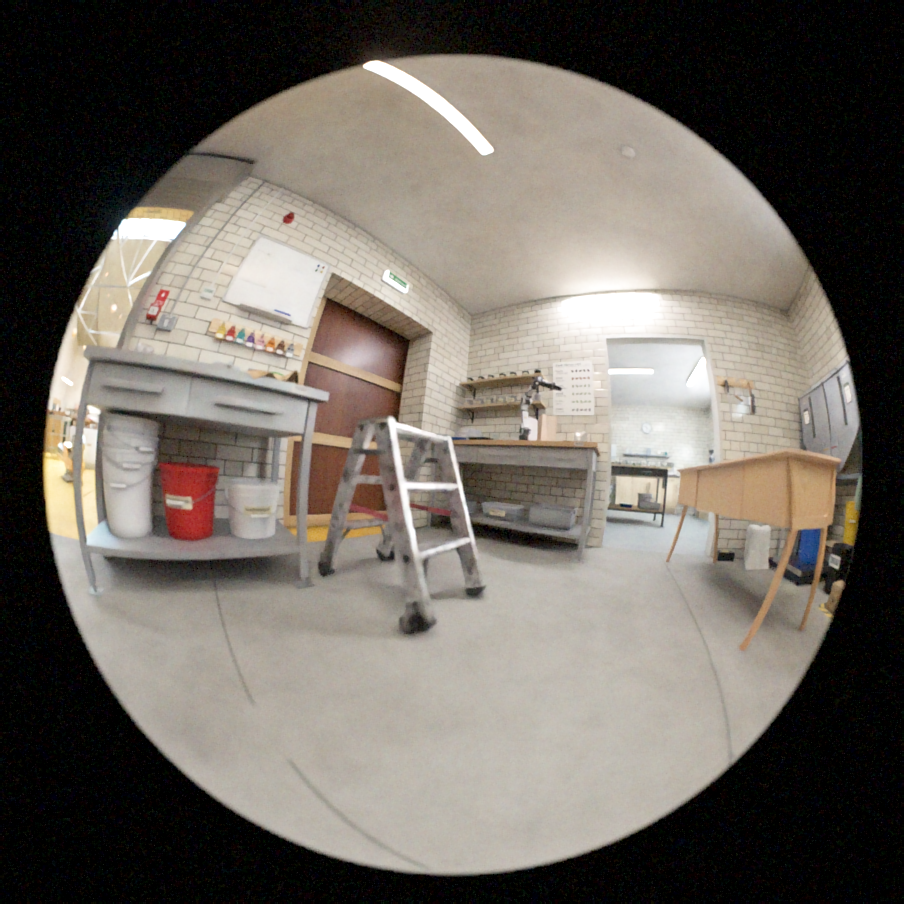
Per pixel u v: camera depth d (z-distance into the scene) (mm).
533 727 347
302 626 653
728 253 608
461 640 744
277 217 899
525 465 2035
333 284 1604
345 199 1124
